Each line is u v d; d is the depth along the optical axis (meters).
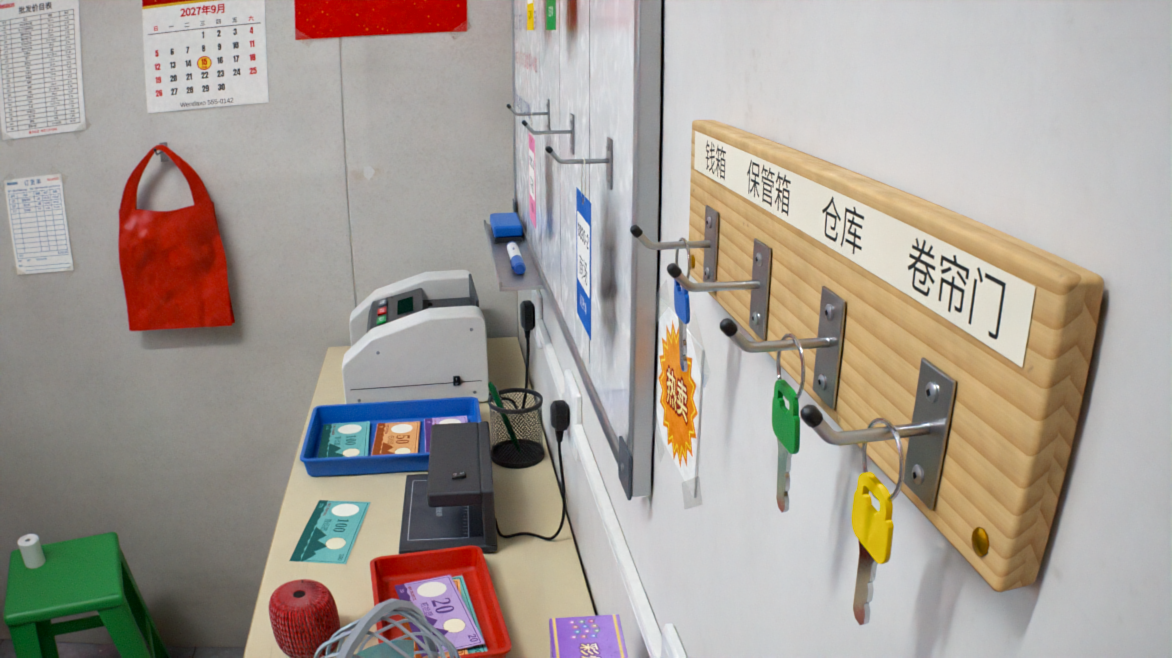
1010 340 0.193
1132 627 0.164
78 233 1.609
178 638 1.956
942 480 0.226
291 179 1.665
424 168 1.707
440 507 1.149
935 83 0.244
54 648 1.691
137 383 1.735
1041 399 0.182
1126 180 0.167
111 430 1.756
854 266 0.276
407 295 1.621
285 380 1.795
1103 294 0.178
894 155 0.274
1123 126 0.165
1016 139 0.207
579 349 0.900
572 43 0.837
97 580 1.512
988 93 0.217
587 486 0.996
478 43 1.646
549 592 0.996
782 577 0.394
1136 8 0.155
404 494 1.184
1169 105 0.150
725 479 0.478
